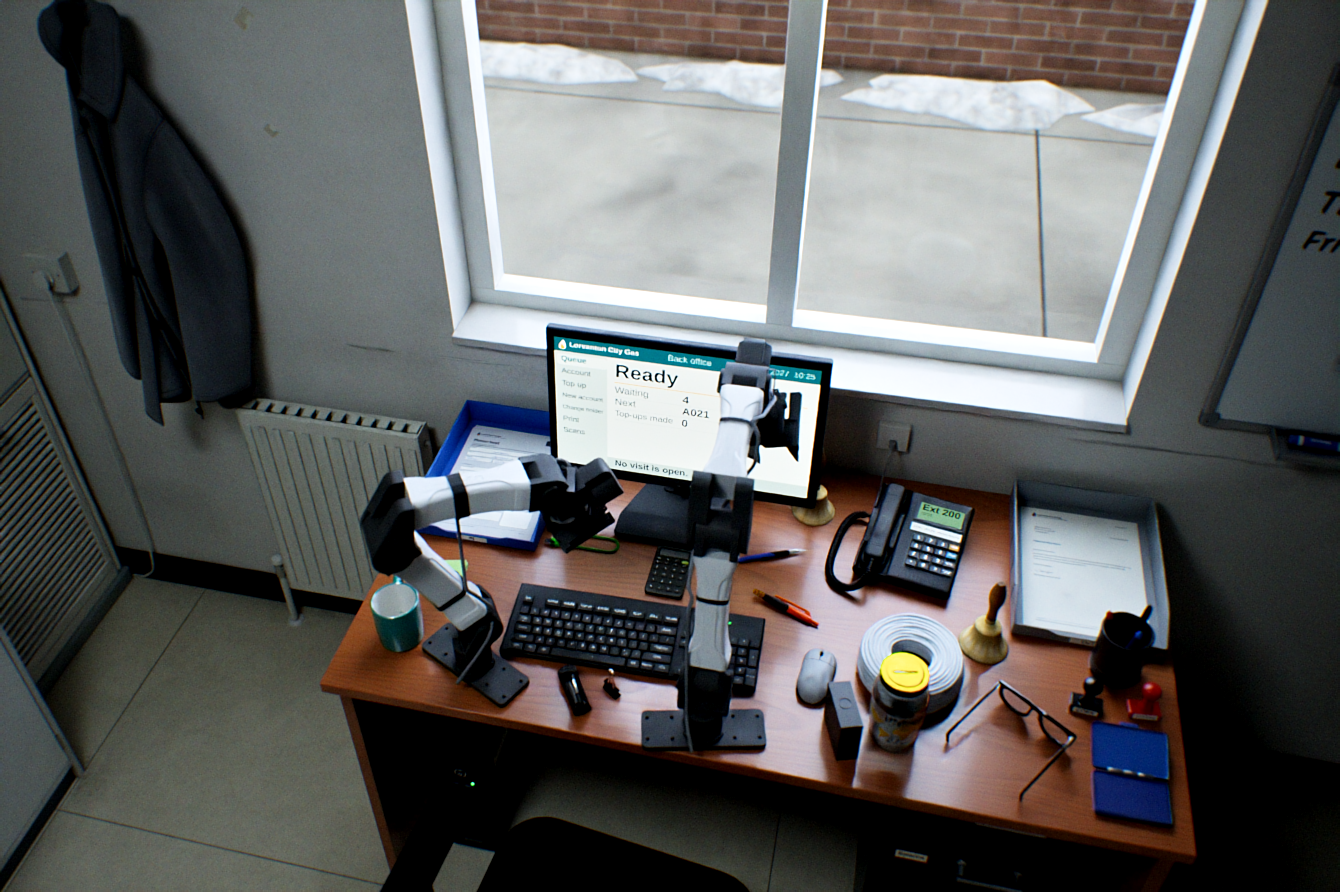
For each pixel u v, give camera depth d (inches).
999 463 89.31
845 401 88.93
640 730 74.73
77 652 118.17
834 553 85.23
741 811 103.70
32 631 111.54
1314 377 77.78
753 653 77.98
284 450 102.44
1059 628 80.04
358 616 82.29
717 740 73.39
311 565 112.33
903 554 83.78
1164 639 78.31
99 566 120.31
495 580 84.52
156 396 96.04
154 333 93.57
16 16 84.33
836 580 83.16
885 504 85.43
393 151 84.12
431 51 81.70
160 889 99.32
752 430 70.32
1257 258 74.02
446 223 88.83
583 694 75.85
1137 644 73.79
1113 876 77.13
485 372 95.79
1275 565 89.36
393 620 77.38
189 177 85.65
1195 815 91.81
